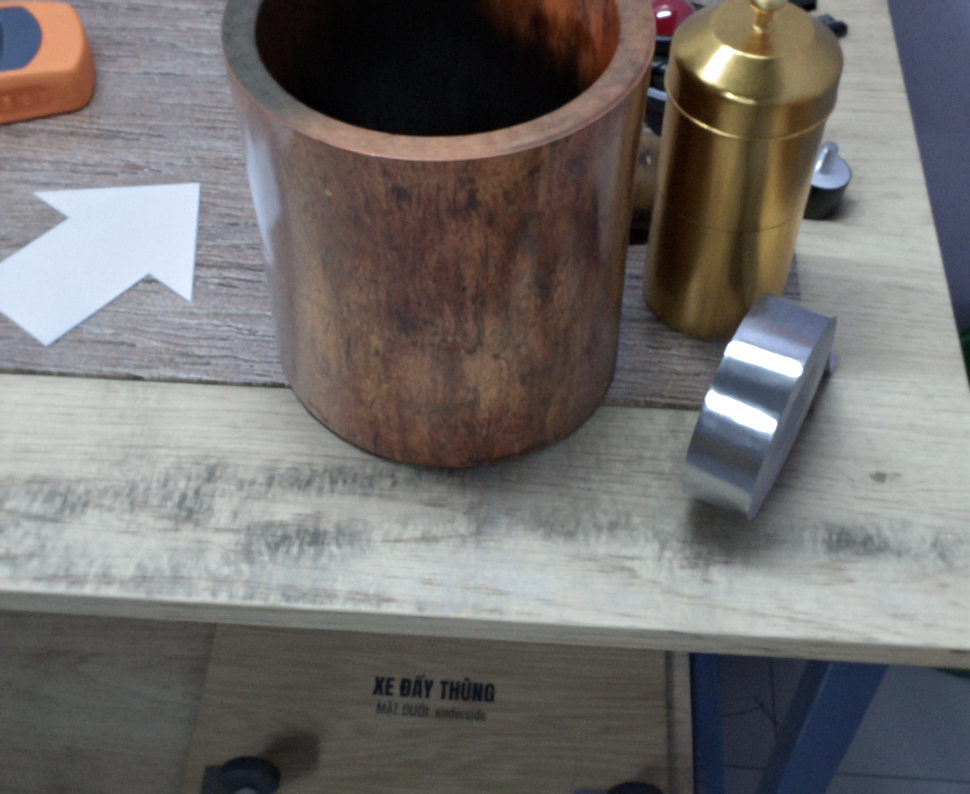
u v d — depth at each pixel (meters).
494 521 0.633
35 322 0.708
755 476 0.571
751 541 0.626
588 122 0.512
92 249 0.743
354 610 0.603
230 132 0.809
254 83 0.528
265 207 0.576
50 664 1.251
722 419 0.569
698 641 0.602
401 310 0.567
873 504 0.639
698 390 0.680
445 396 0.608
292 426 0.669
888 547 0.624
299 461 0.656
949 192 1.292
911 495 0.642
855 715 0.721
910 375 0.691
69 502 0.640
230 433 0.667
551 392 0.627
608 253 0.590
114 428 0.669
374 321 0.577
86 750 1.197
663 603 0.604
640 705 1.205
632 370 0.688
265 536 0.628
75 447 0.661
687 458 0.584
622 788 1.088
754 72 0.580
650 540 0.626
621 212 0.583
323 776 1.162
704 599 0.606
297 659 1.234
